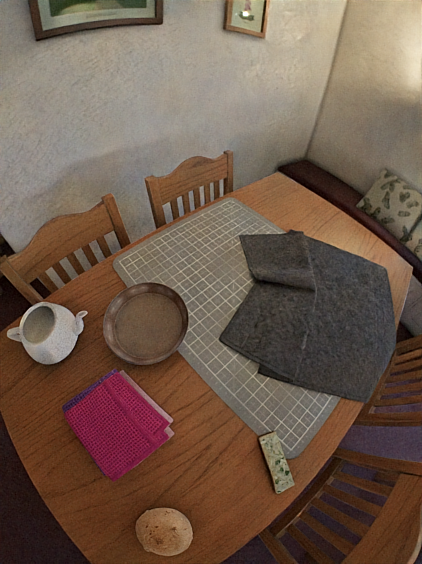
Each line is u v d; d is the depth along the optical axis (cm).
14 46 24.0
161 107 74.8
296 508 35.9
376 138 110.3
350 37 71.9
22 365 34.3
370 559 11.0
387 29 50.2
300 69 92.3
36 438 26.5
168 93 71.2
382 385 54.1
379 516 18.0
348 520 22.4
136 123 74.2
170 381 36.7
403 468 23.6
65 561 34.7
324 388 35.9
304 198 73.5
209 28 53.4
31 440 26.0
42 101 44.4
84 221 49.4
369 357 39.4
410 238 105.8
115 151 78.0
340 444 83.1
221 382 36.9
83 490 22.8
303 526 57.4
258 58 75.8
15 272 41.1
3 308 115.0
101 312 43.5
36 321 37.9
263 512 23.0
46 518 47.9
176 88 71.1
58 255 48.7
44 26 24.5
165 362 38.7
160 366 38.1
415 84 63.0
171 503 23.8
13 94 35.5
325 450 29.3
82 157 70.4
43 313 38.9
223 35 58.5
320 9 56.1
